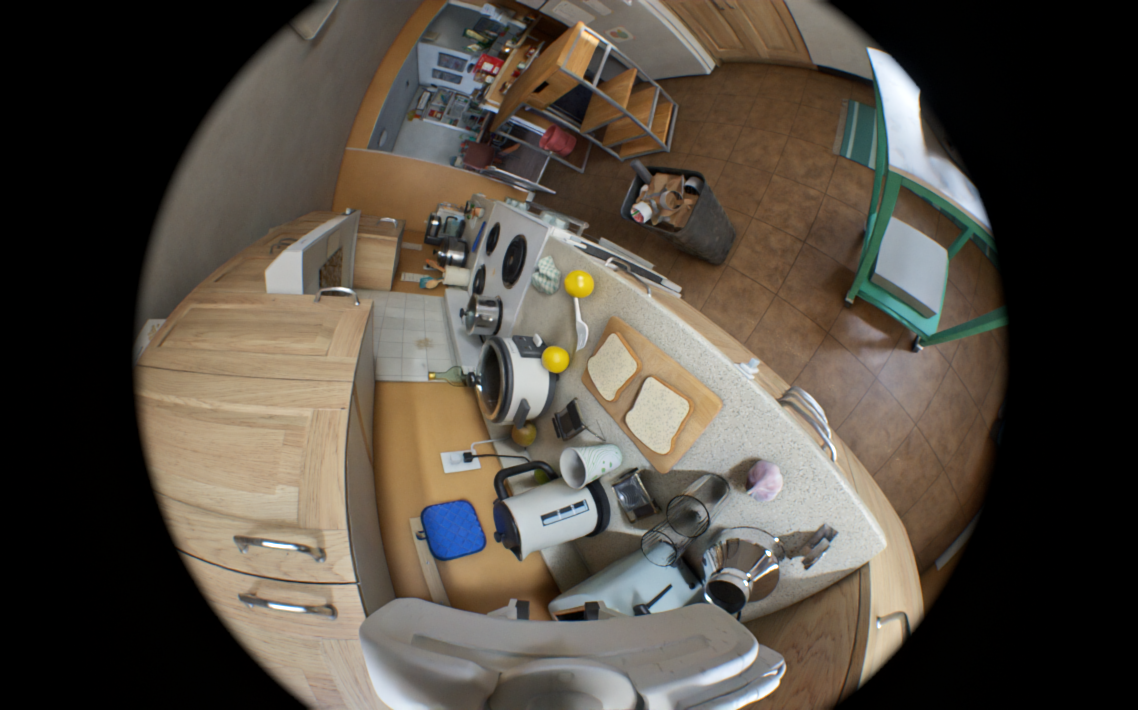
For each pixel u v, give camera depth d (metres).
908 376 0.393
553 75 0.800
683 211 0.834
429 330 1.113
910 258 0.254
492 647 0.064
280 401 0.240
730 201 1.052
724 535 0.284
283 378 0.271
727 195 1.061
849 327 0.638
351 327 0.462
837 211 0.605
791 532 0.216
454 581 0.398
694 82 1.034
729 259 1.097
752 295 1.011
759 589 0.186
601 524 0.492
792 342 0.859
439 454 0.668
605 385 0.496
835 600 0.098
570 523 0.451
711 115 1.019
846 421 0.629
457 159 4.169
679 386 0.383
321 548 0.146
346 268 0.938
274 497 0.144
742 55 0.588
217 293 0.216
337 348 0.396
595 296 0.570
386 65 0.928
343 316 0.473
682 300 1.199
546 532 0.421
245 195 0.348
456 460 0.650
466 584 0.405
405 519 0.465
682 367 0.387
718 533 0.308
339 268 0.802
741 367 0.324
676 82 1.152
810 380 0.785
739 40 0.469
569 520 0.452
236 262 0.322
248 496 0.111
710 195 0.771
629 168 1.619
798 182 0.729
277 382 0.256
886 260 0.339
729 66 0.771
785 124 0.671
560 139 2.083
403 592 0.318
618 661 0.059
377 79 1.002
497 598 0.404
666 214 0.900
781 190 0.814
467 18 1.140
